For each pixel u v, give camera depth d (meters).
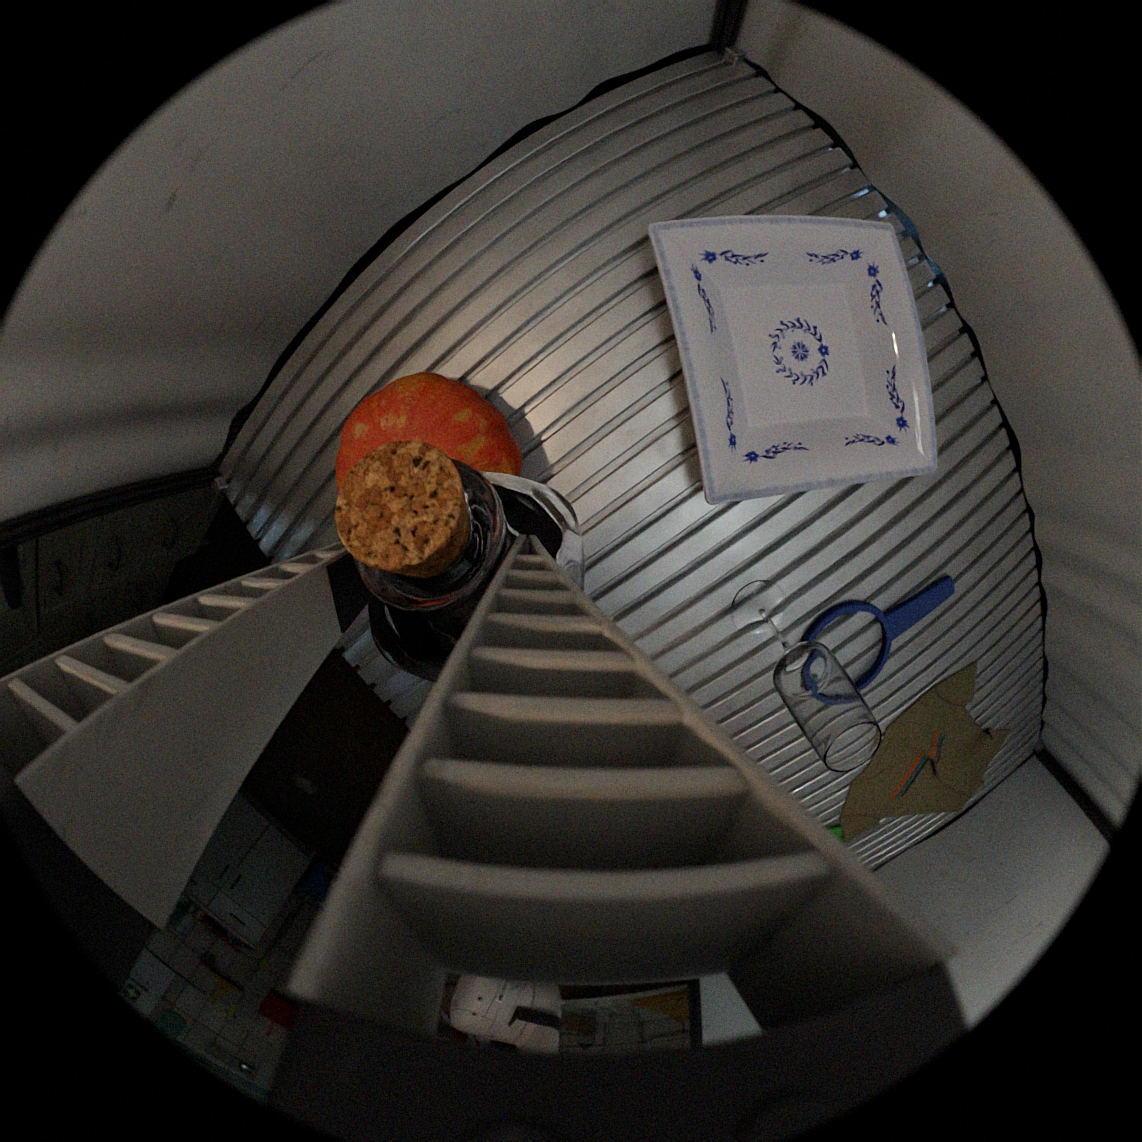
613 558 0.429
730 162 0.284
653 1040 0.743
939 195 0.191
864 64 0.119
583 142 0.288
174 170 0.108
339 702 1.511
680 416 0.387
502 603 0.064
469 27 0.129
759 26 0.148
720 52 0.207
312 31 0.073
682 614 0.439
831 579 0.405
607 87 0.702
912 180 0.202
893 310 0.270
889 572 0.392
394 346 0.384
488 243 0.340
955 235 0.208
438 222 0.335
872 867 0.560
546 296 0.354
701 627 0.450
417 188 0.298
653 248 0.285
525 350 0.374
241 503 0.467
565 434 0.396
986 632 0.391
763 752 0.486
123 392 0.224
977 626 0.393
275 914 1.510
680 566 0.423
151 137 0.070
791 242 0.269
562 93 0.244
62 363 0.140
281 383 0.408
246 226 0.206
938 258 0.256
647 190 0.302
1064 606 0.317
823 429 0.341
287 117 0.133
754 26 0.151
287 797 1.855
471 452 0.322
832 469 0.327
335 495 0.445
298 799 1.836
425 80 0.165
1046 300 0.153
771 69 0.203
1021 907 0.255
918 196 0.216
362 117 0.173
